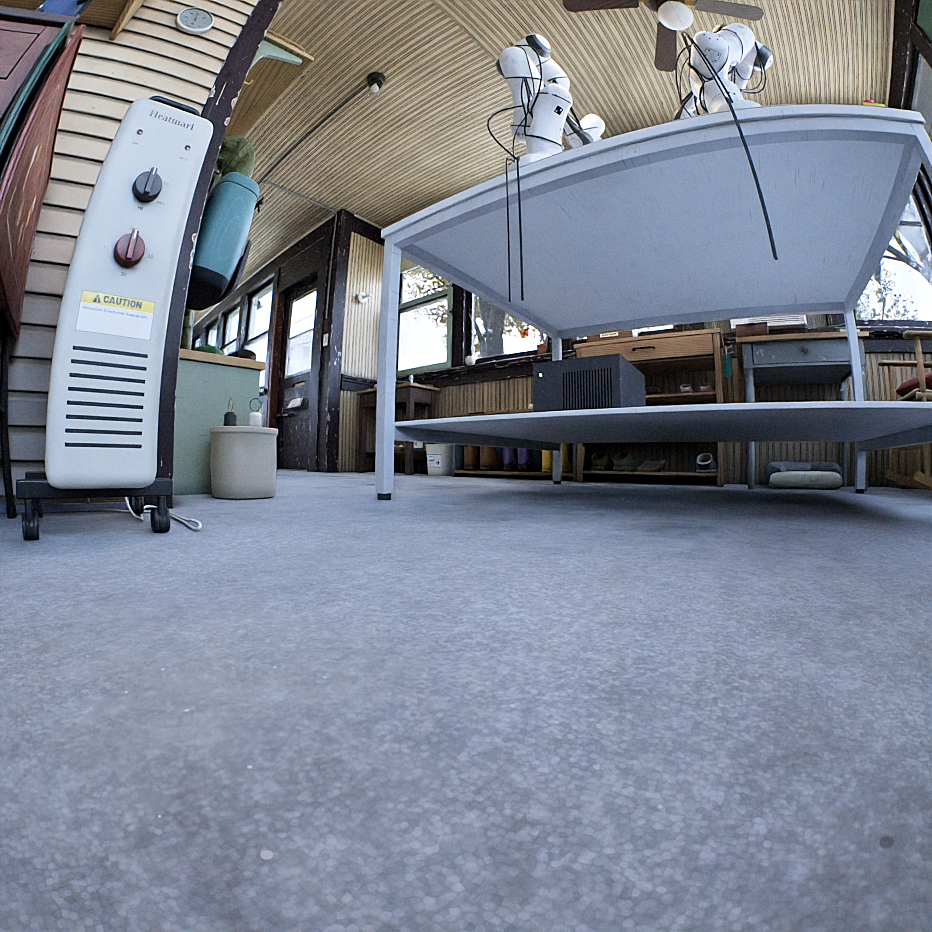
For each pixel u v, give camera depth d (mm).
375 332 4101
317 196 3417
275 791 111
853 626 207
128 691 149
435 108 2377
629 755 136
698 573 397
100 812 71
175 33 607
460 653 240
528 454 2857
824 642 197
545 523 790
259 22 800
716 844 79
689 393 2039
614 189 930
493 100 2289
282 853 84
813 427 895
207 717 147
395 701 183
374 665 220
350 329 3849
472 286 1556
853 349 1282
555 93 932
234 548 491
